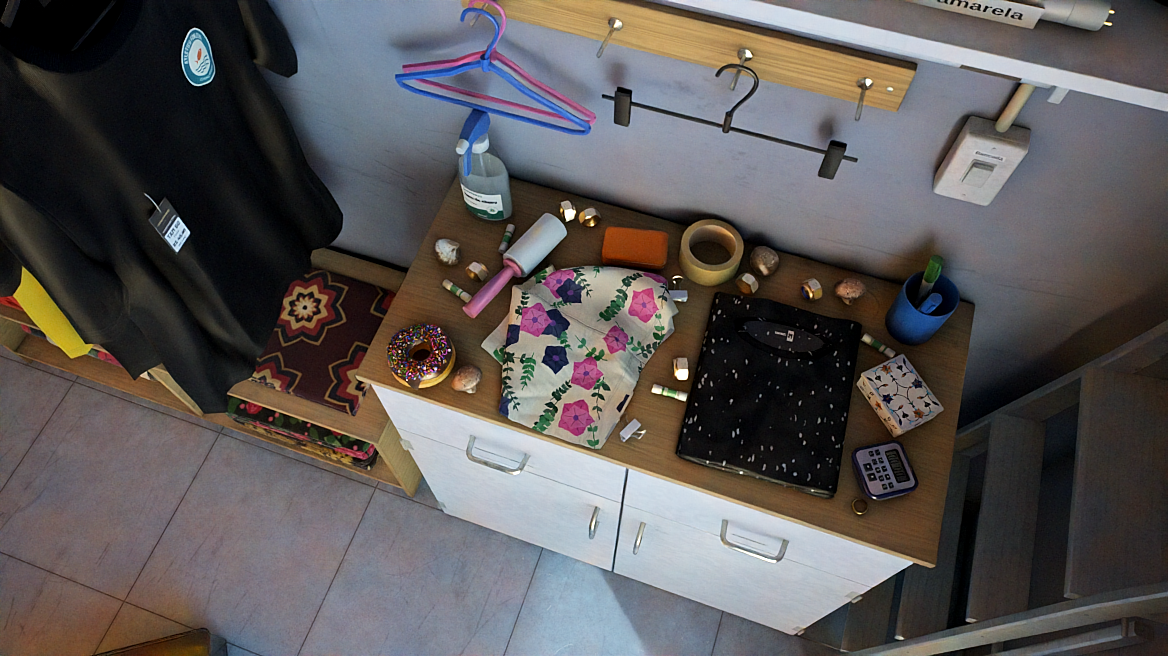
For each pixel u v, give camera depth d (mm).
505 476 1502
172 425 2180
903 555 1152
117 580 2001
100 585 1997
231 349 1432
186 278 1263
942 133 1059
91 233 1032
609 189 1401
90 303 1055
